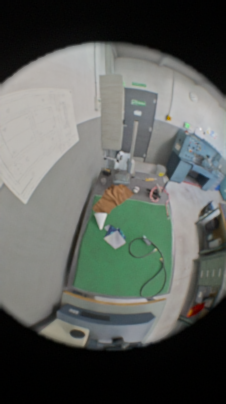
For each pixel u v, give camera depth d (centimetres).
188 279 62.3
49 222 30.0
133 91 91.5
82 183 60.1
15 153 11.9
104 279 33.2
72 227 51.5
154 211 56.3
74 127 34.0
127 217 54.6
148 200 61.9
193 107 61.1
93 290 28.8
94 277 33.8
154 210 56.7
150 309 18.1
